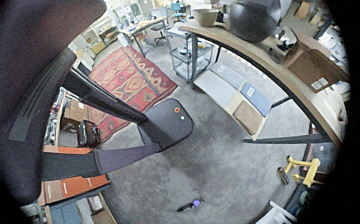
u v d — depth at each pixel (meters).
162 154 0.844
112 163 0.183
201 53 0.893
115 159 0.207
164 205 0.452
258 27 0.148
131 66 1.883
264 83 0.852
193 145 0.819
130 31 1.257
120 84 1.654
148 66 1.697
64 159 0.072
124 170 0.789
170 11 3.365
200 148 0.778
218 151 0.695
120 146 0.995
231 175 0.484
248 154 0.534
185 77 1.127
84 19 0.081
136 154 0.329
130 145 0.980
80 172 0.084
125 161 0.239
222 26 0.370
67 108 0.939
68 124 0.904
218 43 0.392
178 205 0.429
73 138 1.033
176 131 0.719
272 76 0.198
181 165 0.726
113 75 1.926
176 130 0.723
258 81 0.911
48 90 0.085
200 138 0.839
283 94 0.613
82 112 1.247
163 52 1.853
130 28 1.350
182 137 0.678
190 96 1.146
